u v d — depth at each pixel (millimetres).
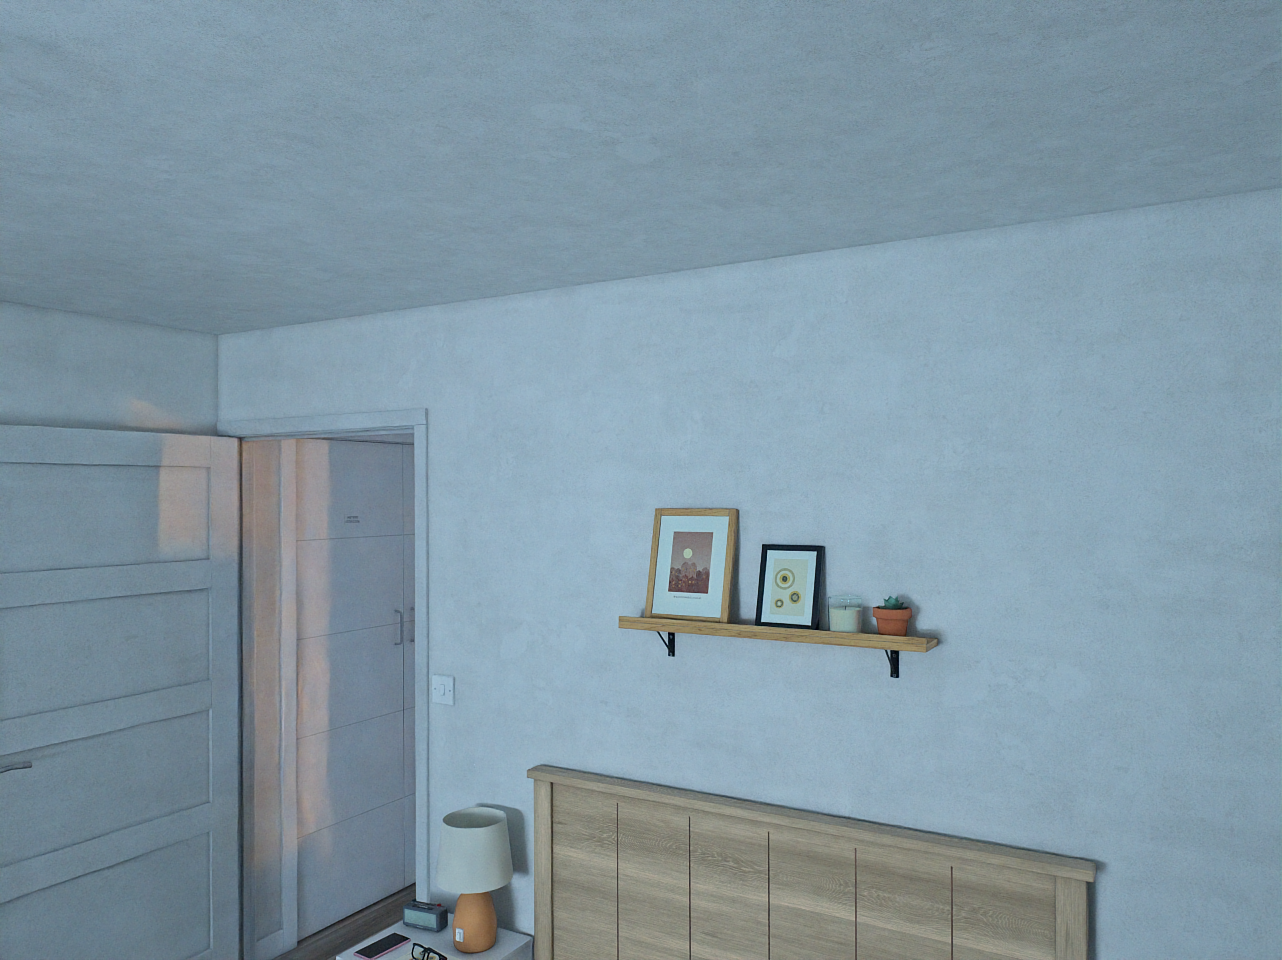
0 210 1956
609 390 2628
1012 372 2094
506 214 1999
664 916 2477
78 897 2951
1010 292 2096
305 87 1372
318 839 3889
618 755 2612
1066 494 2038
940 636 2172
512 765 2799
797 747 2348
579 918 2612
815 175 1762
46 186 1806
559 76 1339
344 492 4018
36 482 2851
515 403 2794
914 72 1331
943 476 2169
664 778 2539
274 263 2414
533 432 2761
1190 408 1922
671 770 2528
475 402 2872
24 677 2819
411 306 2973
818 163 1698
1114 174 1764
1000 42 1244
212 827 3339
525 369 2776
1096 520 2009
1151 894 1956
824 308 2314
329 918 3936
